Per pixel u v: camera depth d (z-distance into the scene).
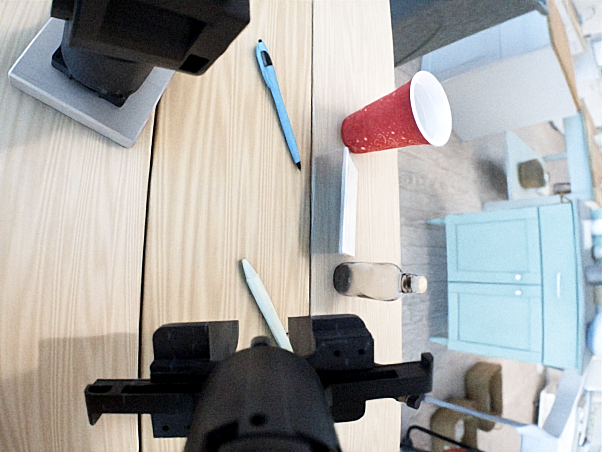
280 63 0.352
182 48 0.142
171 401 0.145
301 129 0.363
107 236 0.231
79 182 0.222
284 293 0.327
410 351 1.722
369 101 0.448
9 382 0.180
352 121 0.386
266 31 0.344
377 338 0.411
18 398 0.182
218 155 0.295
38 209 0.204
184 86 0.280
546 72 1.625
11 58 0.197
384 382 0.155
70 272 0.213
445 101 0.359
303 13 0.383
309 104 0.374
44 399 0.192
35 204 0.203
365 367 0.160
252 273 0.293
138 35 0.129
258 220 0.315
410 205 1.846
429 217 1.969
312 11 0.397
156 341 0.163
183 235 0.268
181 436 0.152
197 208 0.278
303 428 0.094
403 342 1.687
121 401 0.142
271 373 0.121
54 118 0.214
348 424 0.366
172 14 0.129
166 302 0.254
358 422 0.376
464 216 1.742
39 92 0.196
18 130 0.199
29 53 0.191
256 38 0.334
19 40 0.200
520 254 1.512
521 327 1.468
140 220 0.247
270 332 0.312
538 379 3.294
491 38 1.749
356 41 0.444
